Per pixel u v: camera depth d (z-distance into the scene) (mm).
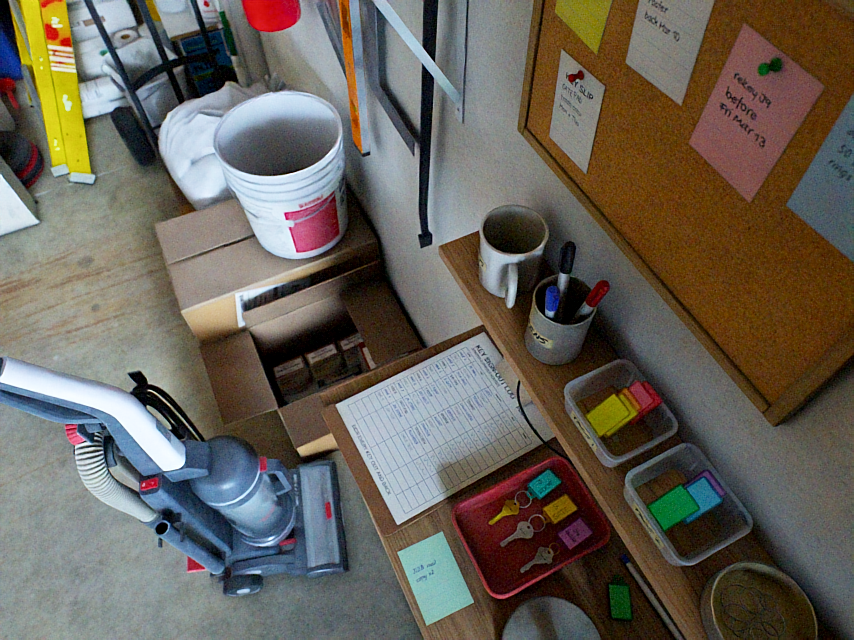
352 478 1883
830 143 382
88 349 2154
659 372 675
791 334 470
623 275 667
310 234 1584
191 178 1804
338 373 1940
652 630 819
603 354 743
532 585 853
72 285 2309
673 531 628
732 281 506
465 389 1014
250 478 1349
